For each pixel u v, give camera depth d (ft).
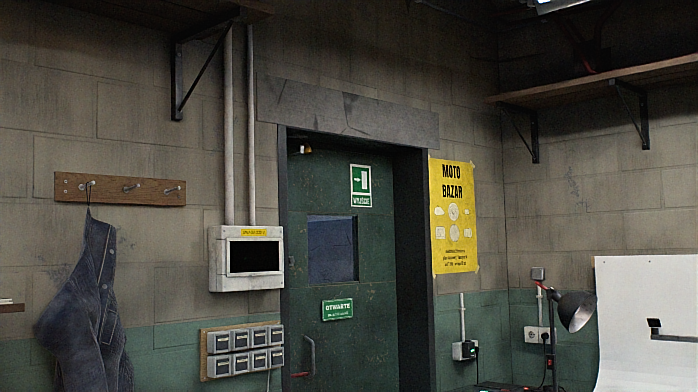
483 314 12.217
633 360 10.976
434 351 11.060
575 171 12.070
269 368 8.521
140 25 7.611
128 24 7.508
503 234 12.922
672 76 10.322
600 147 11.773
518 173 12.848
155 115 7.663
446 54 11.977
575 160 12.078
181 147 7.884
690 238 10.703
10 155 6.491
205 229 8.033
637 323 10.968
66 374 6.304
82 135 7.023
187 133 7.954
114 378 6.502
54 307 6.256
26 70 6.659
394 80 10.855
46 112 6.770
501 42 13.221
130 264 7.310
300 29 9.421
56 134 6.832
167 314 7.583
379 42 10.656
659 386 10.547
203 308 7.933
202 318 7.918
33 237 6.589
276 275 8.405
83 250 6.560
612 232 11.566
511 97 11.498
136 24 7.575
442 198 11.543
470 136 12.342
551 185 12.375
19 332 6.429
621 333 11.138
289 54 9.233
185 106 7.963
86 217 6.720
